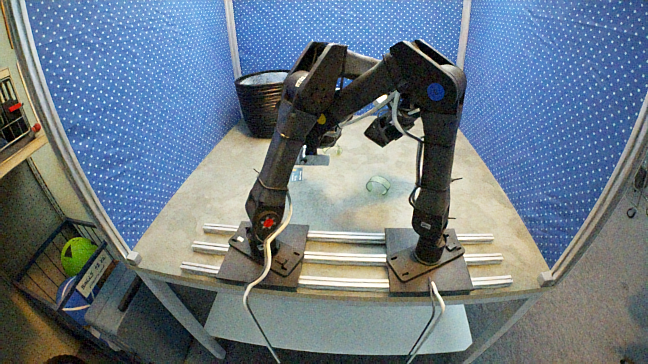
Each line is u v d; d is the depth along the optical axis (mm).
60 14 309
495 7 744
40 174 786
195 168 956
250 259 576
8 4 186
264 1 1033
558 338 976
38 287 731
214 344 953
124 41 520
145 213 677
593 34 350
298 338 938
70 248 846
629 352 758
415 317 995
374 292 532
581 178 442
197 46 876
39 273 750
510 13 660
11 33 216
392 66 378
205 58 947
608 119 352
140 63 599
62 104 373
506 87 759
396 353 874
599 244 1438
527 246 600
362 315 1018
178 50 765
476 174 887
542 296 1204
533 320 1097
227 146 1099
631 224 1545
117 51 504
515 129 724
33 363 588
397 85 395
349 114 483
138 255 575
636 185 1963
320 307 1054
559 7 433
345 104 471
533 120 625
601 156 379
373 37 1108
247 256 583
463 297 515
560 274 462
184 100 847
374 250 628
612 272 1216
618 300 1038
